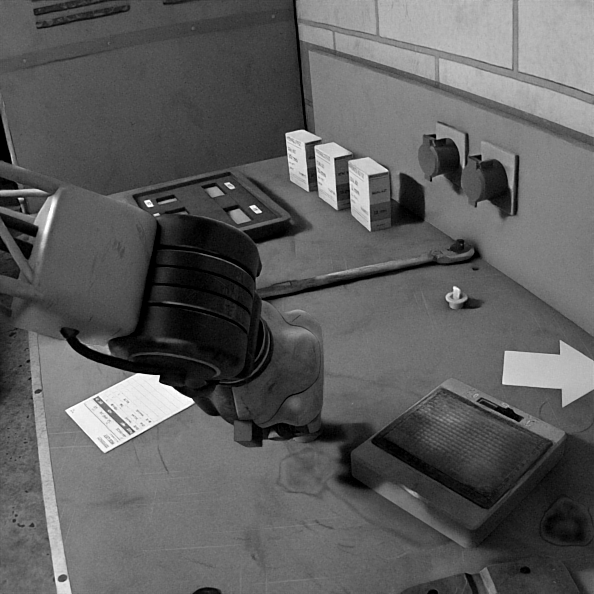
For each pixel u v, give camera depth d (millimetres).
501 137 907
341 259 1079
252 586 555
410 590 527
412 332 880
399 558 568
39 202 1491
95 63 1404
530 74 838
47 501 658
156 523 627
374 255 1082
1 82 1343
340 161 1212
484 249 1027
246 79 1550
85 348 364
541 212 869
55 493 669
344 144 1426
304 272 1052
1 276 315
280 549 590
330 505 632
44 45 1344
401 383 789
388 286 991
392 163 1242
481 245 1032
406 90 1118
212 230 381
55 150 1455
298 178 1372
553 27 768
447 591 520
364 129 1314
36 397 819
